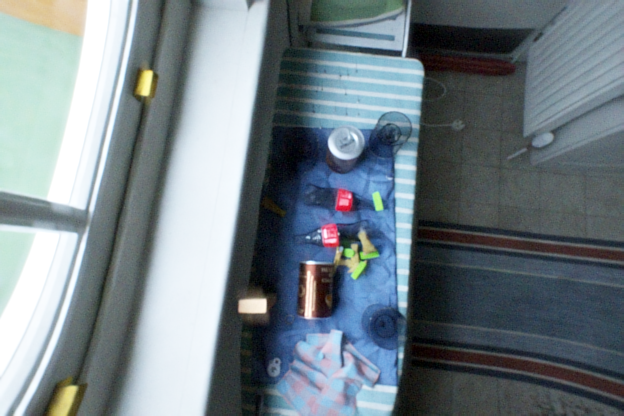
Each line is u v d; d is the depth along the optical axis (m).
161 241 0.584
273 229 0.791
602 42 1.300
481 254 1.670
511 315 1.622
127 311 0.553
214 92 0.631
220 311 0.569
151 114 0.555
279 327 0.754
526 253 1.671
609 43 1.290
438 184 1.734
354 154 0.704
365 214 0.796
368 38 0.895
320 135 0.830
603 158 1.594
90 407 0.502
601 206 1.715
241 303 0.612
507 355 1.593
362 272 0.741
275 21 0.959
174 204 0.595
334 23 0.880
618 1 1.309
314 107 0.846
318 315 0.686
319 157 0.821
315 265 0.701
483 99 1.812
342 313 0.758
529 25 1.642
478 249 1.675
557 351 1.598
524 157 1.758
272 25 0.922
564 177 1.740
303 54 0.870
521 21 1.620
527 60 1.673
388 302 0.762
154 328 0.560
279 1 0.985
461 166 1.750
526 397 1.569
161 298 0.568
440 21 1.645
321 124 0.838
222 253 0.581
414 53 1.778
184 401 0.542
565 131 1.547
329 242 0.737
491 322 1.616
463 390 1.570
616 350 1.605
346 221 0.793
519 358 1.591
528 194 1.725
